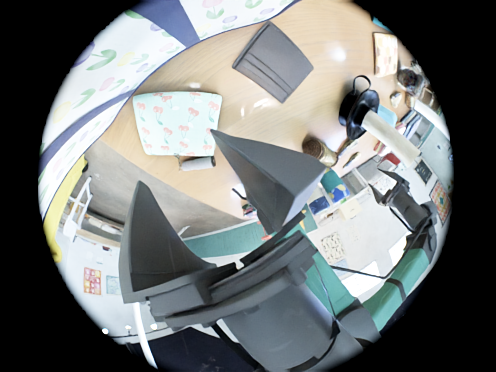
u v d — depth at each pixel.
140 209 0.052
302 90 0.130
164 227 0.067
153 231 0.054
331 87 0.121
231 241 3.098
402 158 0.067
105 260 1.015
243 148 0.051
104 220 1.538
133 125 0.109
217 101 0.120
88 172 0.580
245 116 0.158
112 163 0.719
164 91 0.094
